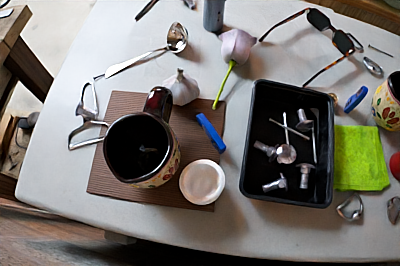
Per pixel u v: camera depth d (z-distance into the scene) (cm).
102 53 45.7
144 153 38.0
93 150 38.9
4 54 46.4
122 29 48.0
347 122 42.0
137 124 34.5
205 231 35.3
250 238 35.1
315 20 48.6
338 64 46.5
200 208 36.1
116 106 41.4
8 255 24.5
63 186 36.7
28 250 31.4
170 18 49.1
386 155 40.0
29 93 138.2
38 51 150.3
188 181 36.3
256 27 48.9
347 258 34.0
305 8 47.4
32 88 69.5
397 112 34.1
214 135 37.2
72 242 53.5
